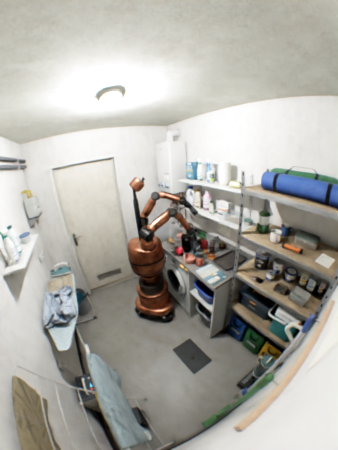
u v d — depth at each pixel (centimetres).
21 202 135.6
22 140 127.5
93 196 224.3
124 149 218.0
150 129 227.4
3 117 59.5
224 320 177.8
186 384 124.5
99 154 202.0
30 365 55.5
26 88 45.0
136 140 222.5
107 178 227.6
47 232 192.2
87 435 47.5
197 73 71.0
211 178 167.0
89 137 187.2
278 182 91.1
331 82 46.3
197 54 51.3
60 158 175.8
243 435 13.9
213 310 153.2
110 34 31.5
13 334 57.0
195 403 104.2
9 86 35.6
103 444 50.3
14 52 19.2
